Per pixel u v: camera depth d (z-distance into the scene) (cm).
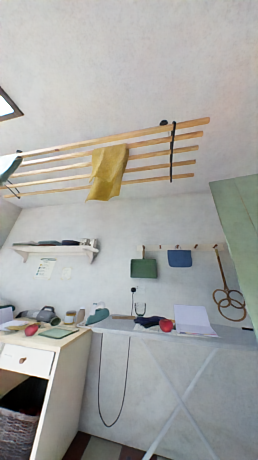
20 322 117.6
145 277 126.7
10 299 152.2
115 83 76.6
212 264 127.2
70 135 105.9
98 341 116.5
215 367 95.2
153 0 53.4
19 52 67.1
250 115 88.8
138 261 139.2
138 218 169.0
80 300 136.0
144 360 104.6
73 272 152.2
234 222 75.2
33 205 214.4
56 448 76.0
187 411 69.4
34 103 86.9
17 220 214.3
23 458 66.2
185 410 69.6
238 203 79.4
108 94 81.3
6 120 95.3
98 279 142.4
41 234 189.6
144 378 99.8
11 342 88.4
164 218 161.3
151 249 143.8
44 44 64.6
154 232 155.3
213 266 126.2
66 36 62.2
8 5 55.5
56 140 110.2
